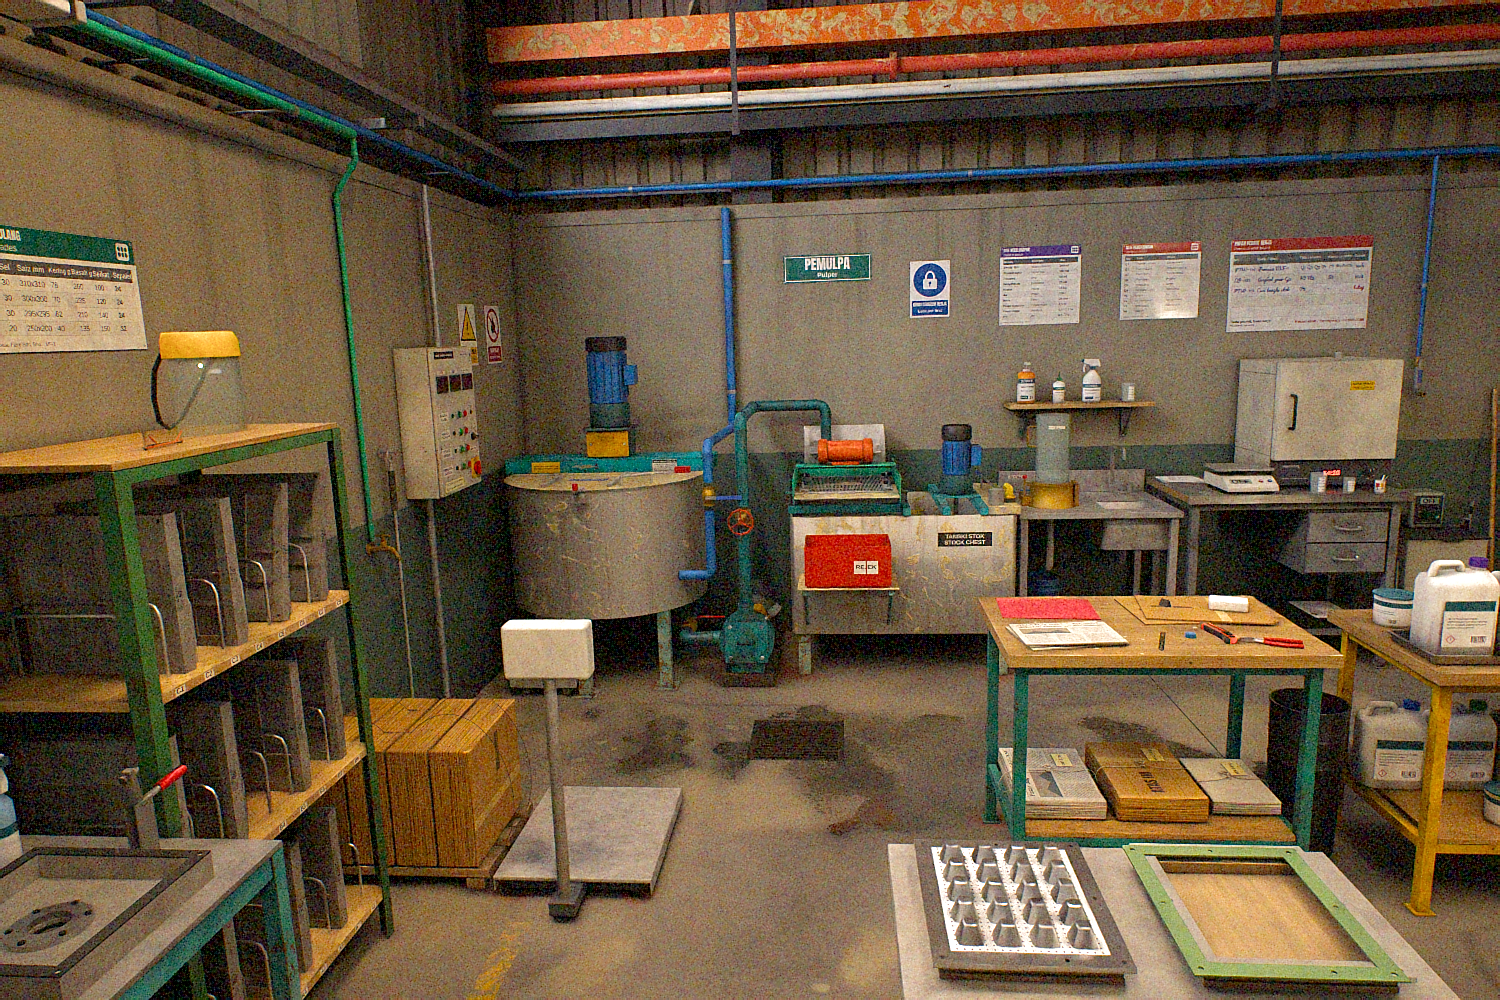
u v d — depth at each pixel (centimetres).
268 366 299.2
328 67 312.9
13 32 239.8
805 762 383.3
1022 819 280.0
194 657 201.1
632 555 448.0
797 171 530.0
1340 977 118.8
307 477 251.4
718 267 519.0
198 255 267.0
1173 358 506.4
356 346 354.5
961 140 519.4
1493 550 497.8
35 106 213.0
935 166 523.0
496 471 498.8
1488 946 259.6
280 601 233.4
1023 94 482.5
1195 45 465.7
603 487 444.0
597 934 277.0
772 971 258.6
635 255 521.8
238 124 285.0
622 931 278.0
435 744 302.4
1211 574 525.4
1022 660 267.2
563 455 509.7
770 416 531.3
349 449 348.4
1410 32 456.4
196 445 204.0
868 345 519.4
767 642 459.0
